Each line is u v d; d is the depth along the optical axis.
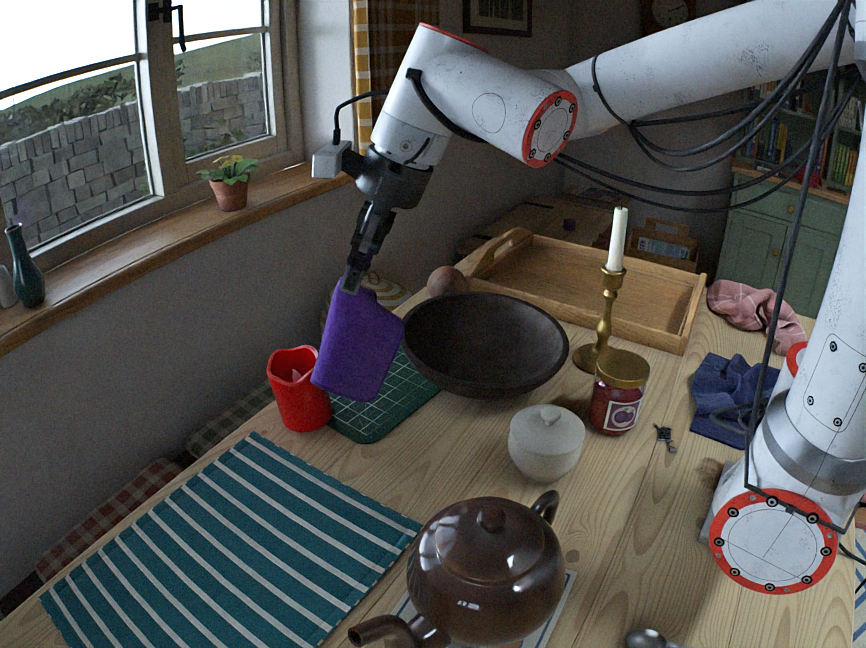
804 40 0.300
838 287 0.265
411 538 0.548
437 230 1.893
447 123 0.481
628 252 2.726
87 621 0.402
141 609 0.432
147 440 1.003
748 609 0.430
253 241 1.158
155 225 1.061
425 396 0.766
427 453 0.669
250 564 0.506
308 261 1.346
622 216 0.708
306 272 1.350
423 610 0.394
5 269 0.720
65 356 0.785
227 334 1.158
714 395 0.733
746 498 0.330
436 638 0.384
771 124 2.095
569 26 2.557
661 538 0.533
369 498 0.598
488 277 1.080
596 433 0.695
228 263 1.108
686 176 2.645
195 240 0.982
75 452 0.833
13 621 0.370
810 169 0.264
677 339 0.839
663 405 0.740
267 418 0.724
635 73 0.424
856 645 0.893
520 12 1.977
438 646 0.384
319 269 1.393
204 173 1.047
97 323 0.839
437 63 0.459
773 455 0.320
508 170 2.304
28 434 0.728
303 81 1.358
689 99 0.420
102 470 0.901
